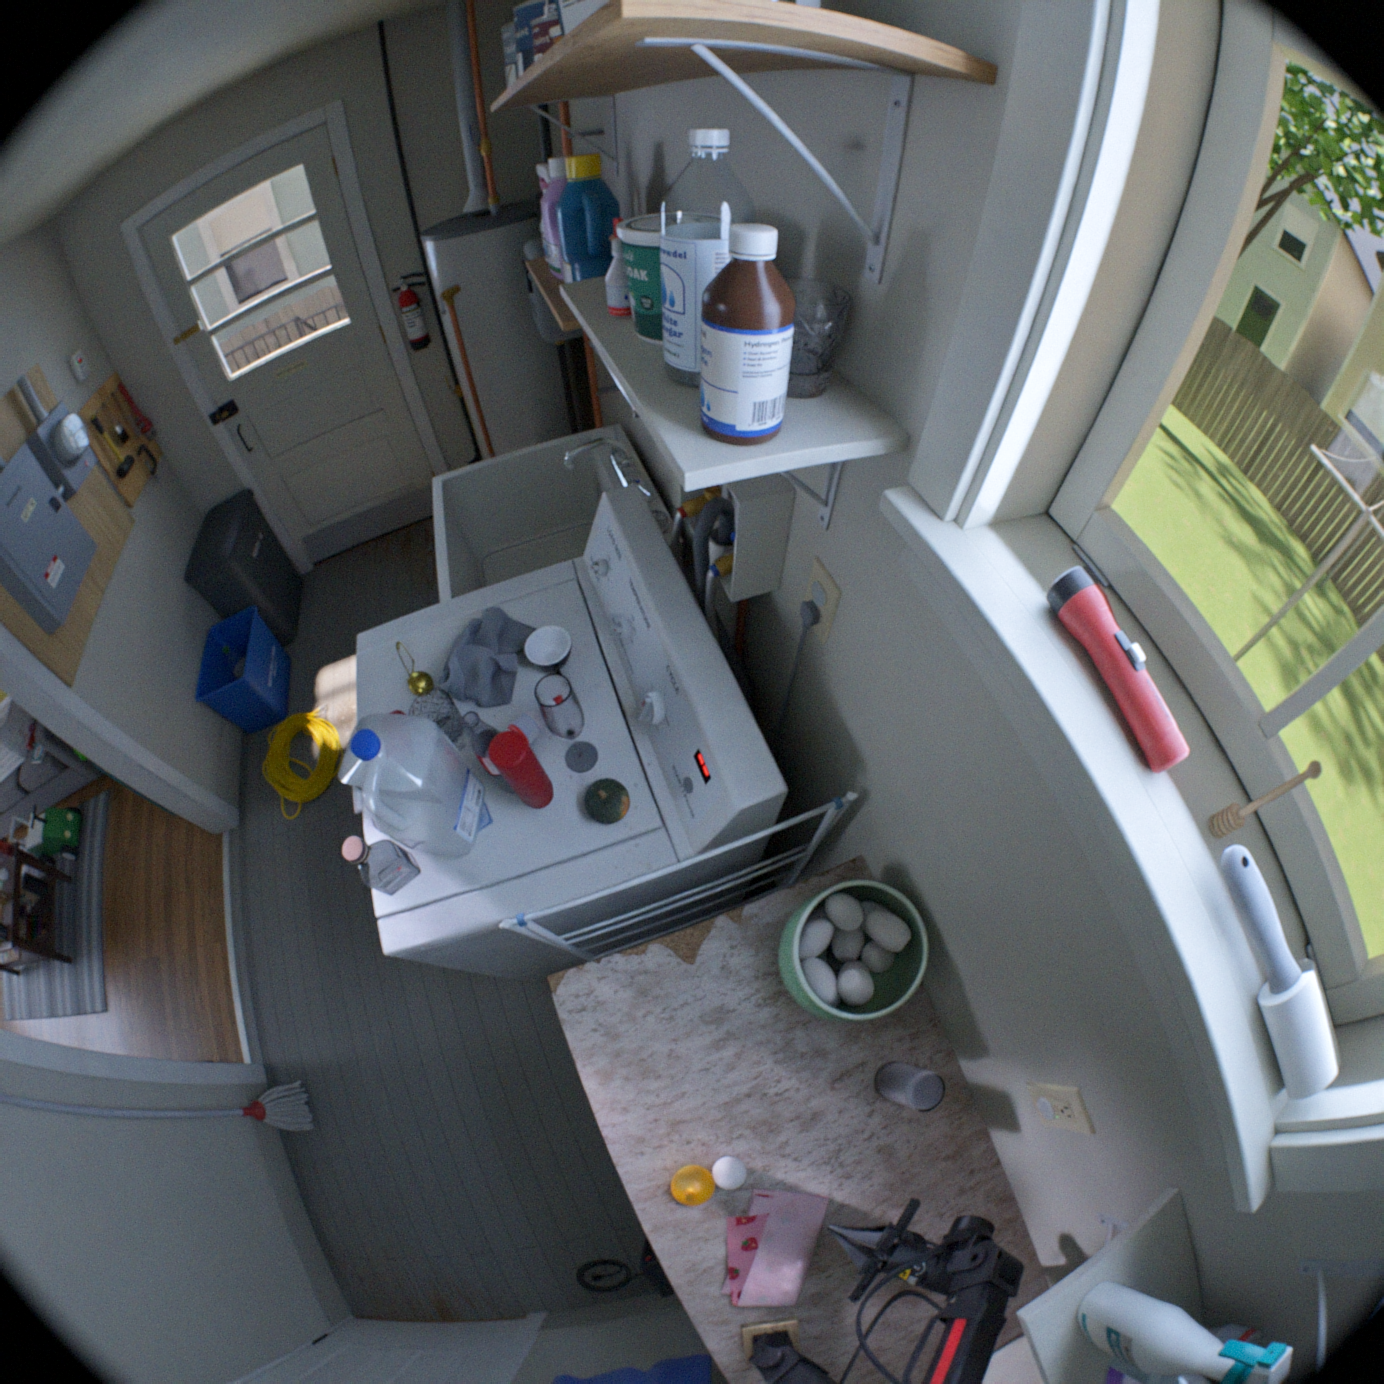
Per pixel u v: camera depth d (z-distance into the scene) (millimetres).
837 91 272
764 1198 594
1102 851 347
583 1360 688
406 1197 1124
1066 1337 183
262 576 1915
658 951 794
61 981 1176
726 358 350
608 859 830
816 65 246
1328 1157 94
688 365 445
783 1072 701
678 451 415
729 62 269
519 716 902
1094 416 346
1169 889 269
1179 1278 181
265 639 1896
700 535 813
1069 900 411
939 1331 436
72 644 927
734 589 827
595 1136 1300
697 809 810
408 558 2431
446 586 1190
